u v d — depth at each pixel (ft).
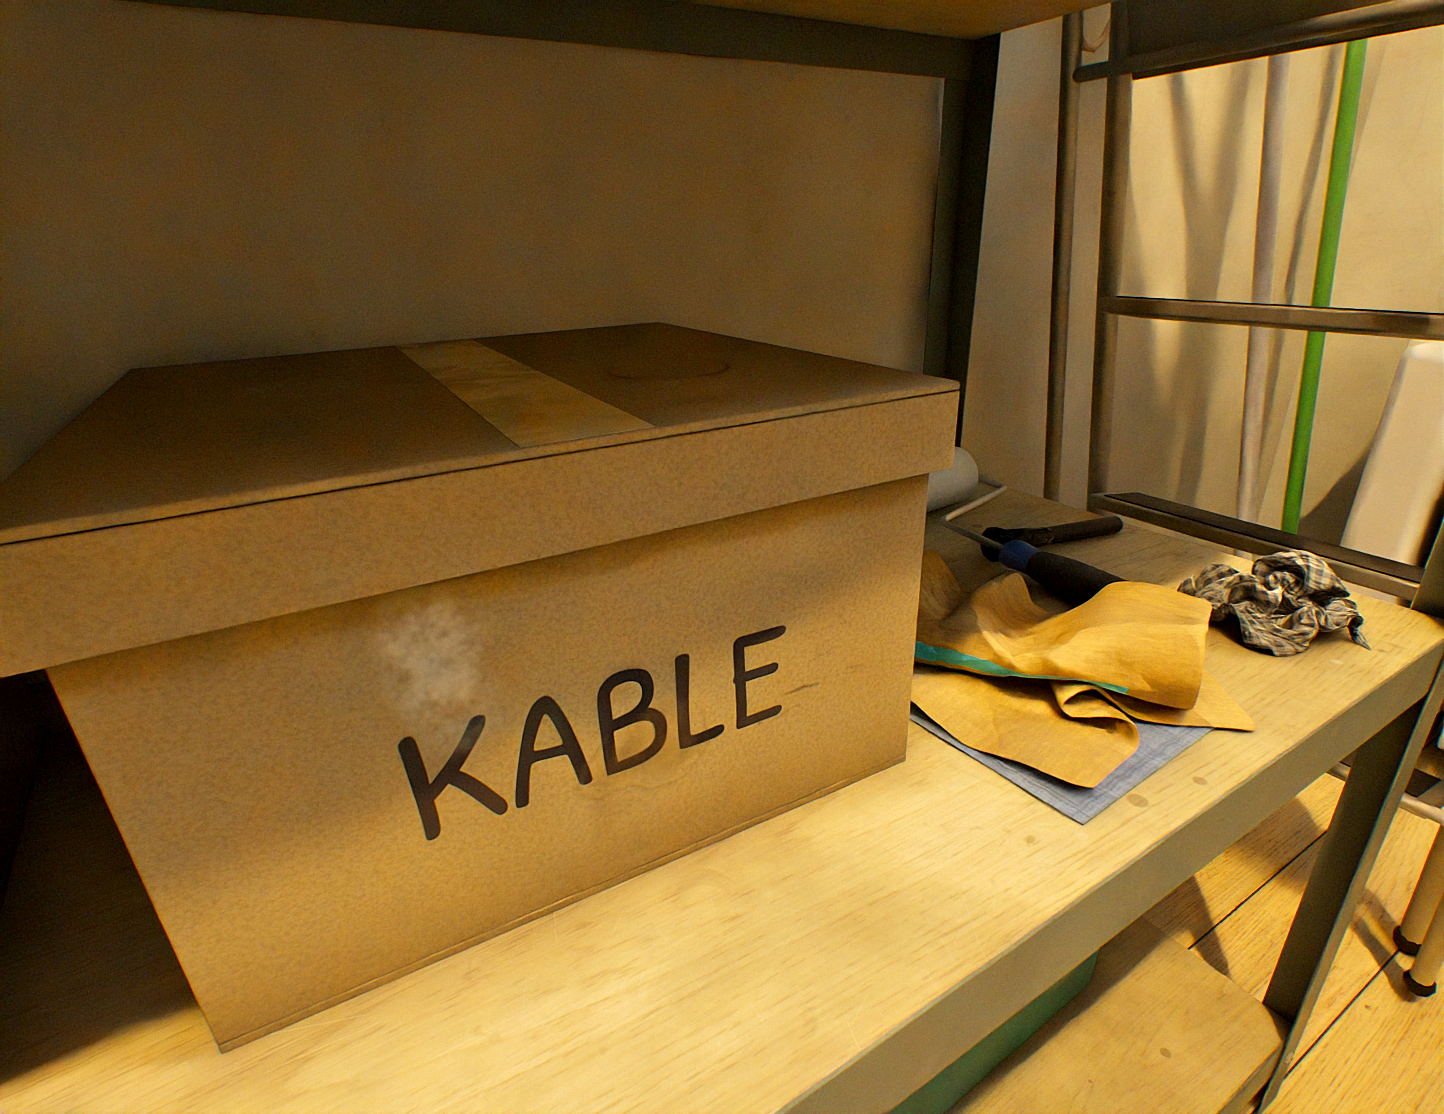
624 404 0.991
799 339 2.544
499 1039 0.902
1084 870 1.110
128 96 1.503
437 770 0.904
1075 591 1.828
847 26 2.178
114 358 1.623
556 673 0.938
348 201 1.752
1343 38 1.973
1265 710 1.453
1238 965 2.842
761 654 1.092
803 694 1.163
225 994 0.870
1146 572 2.032
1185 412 3.999
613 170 2.043
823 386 1.062
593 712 0.985
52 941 1.050
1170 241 3.445
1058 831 1.182
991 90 2.417
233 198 1.640
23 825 1.265
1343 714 1.436
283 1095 0.851
